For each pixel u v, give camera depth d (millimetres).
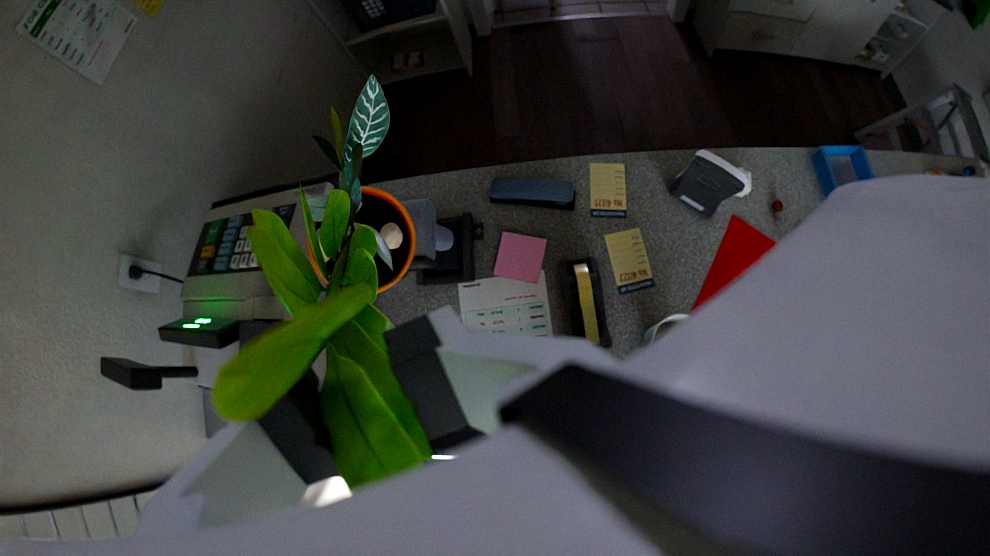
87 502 256
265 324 434
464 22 1718
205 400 669
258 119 975
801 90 1451
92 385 378
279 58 1052
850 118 1348
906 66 1054
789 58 1500
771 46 1389
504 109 1736
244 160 920
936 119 921
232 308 510
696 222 563
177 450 550
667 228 571
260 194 632
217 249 562
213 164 795
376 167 1799
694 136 1521
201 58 704
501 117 1728
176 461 536
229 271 528
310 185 603
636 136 1576
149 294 573
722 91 1543
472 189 653
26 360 235
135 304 530
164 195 631
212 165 791
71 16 273
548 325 572
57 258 339
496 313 593
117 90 458
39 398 243
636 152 612
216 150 804
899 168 474
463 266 610
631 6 1769
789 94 1462
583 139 1621
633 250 574
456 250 609
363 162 1706
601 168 617
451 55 1758
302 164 1222
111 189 476
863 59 1282
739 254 533
